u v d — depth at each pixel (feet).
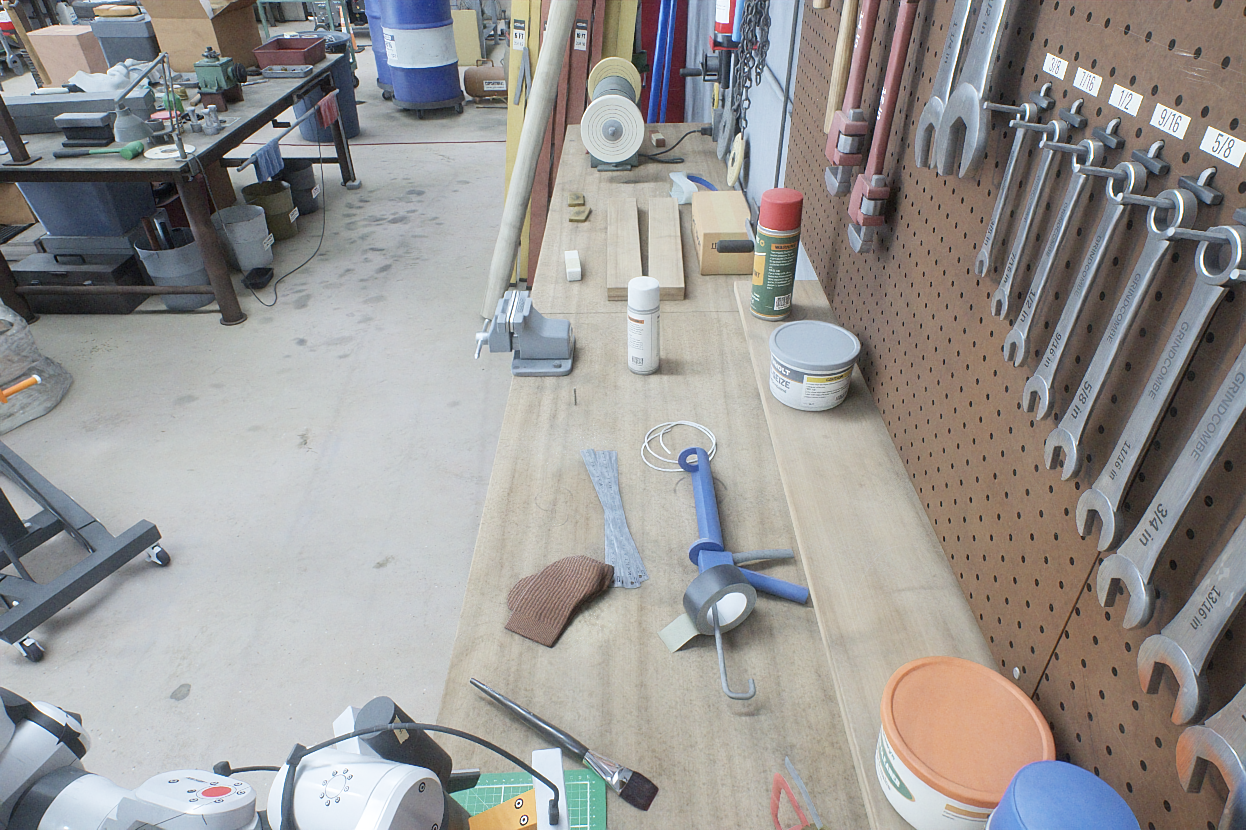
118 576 8.086
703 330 5.954
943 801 1.866
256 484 9.235
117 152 10.935
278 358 11.585
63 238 12.893
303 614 7.623
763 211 3.916
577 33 11.236
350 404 10.568
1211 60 1.459
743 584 3.483
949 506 2.625
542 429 4.947
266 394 10.801
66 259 12.738
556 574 3.848
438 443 9.824
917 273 2.898
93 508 8.946
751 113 7.315
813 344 3.472
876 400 3.385
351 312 12.740
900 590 2.647
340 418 10.304
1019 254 2.059
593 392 5.283
